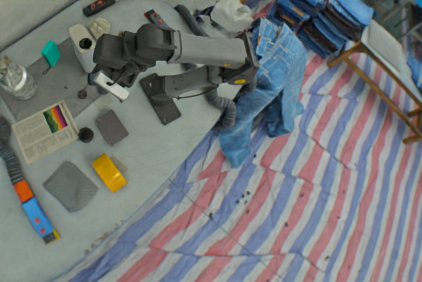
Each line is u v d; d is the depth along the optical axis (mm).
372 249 677
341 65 1613
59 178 619
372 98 1390
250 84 798
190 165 1244
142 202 584
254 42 1133
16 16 875
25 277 425
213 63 459
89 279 837
